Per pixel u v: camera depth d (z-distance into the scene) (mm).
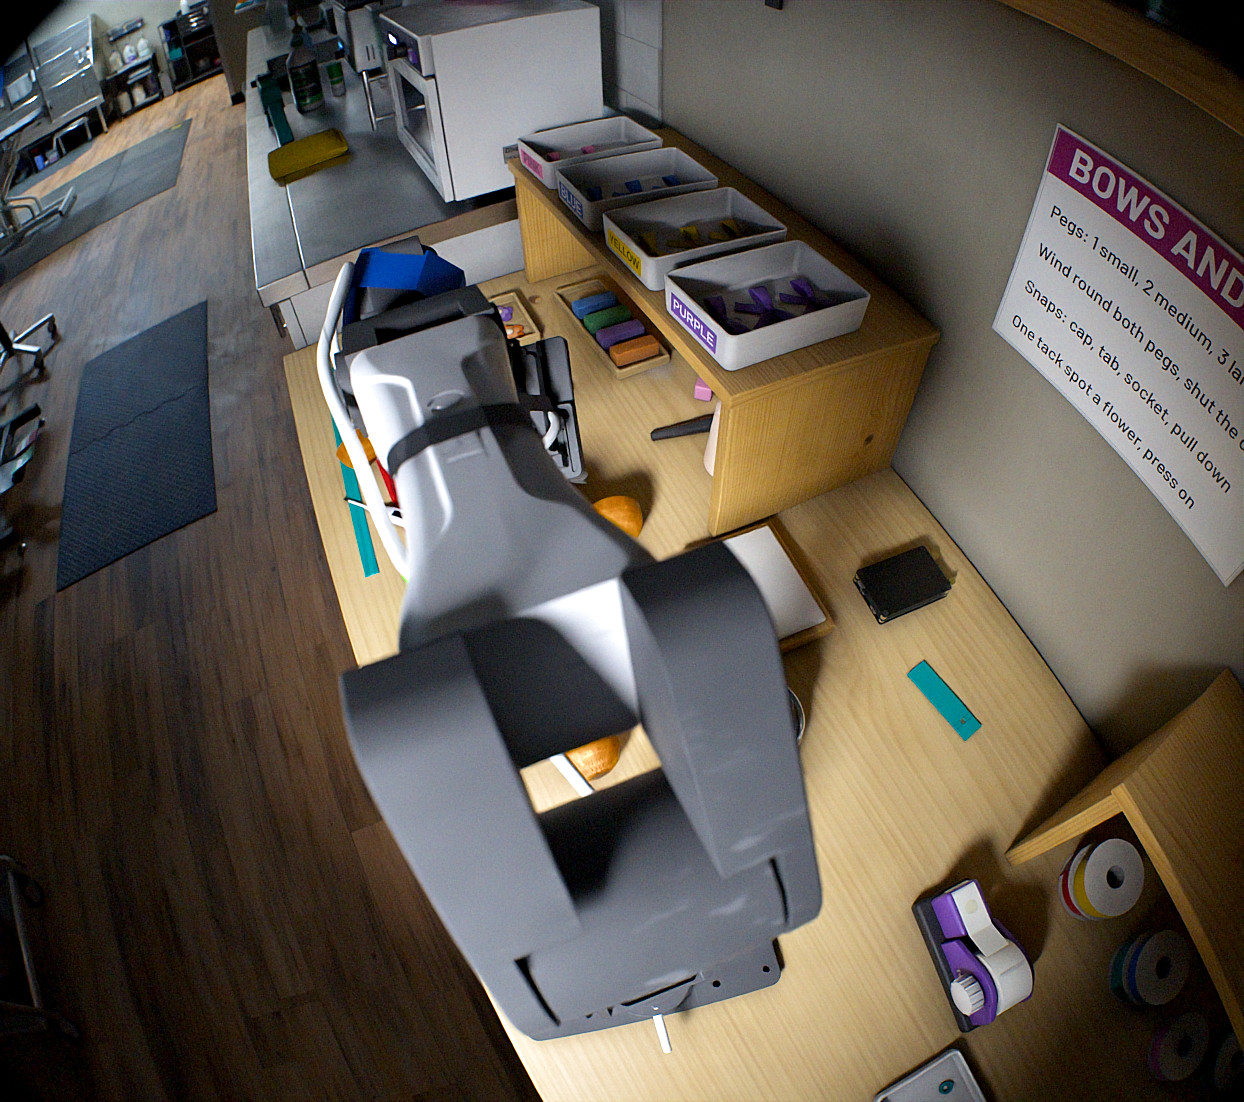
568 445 485
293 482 1817
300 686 1490
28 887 1104
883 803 574
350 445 291
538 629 163
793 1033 470
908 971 491
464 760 139
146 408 2027
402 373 256
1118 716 558
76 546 1714
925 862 542
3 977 868
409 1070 1050
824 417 643
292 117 1245
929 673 637
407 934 1204
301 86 1197
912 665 645
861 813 571
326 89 1350
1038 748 591
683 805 180
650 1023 480
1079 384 479
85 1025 999
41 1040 946
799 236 697
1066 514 554
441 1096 1024
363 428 340
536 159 747
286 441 1905
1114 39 168
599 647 174
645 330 891
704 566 157
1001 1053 438
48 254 2991
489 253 961
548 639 166
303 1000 1113
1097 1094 395
